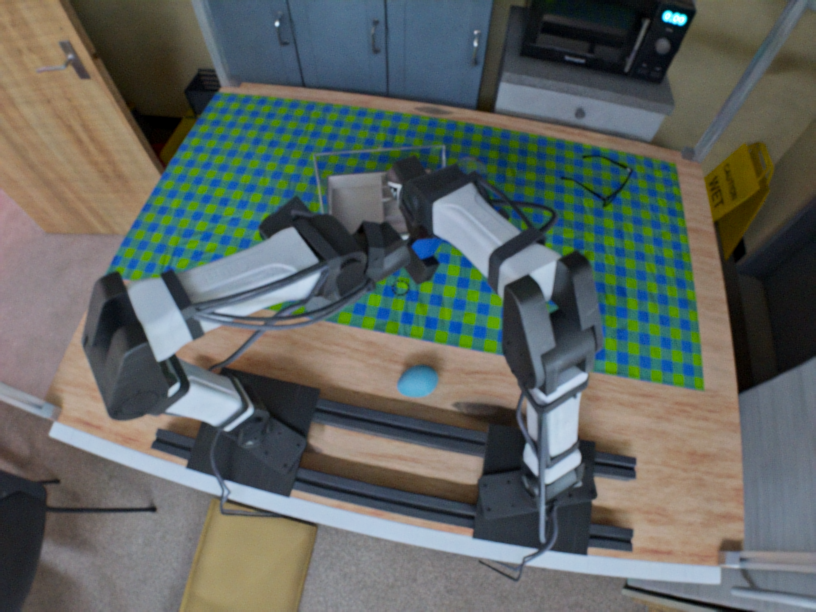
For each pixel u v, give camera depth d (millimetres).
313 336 890
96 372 388
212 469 719
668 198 1082
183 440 746
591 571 693
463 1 1133
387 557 1463
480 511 699
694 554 696
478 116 1205
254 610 1358
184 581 1392
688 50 1494
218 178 1085
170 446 740
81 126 1441
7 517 865
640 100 1277
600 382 852
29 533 937
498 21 1588
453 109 1217
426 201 535
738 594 788
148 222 1019
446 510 711
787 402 869
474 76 1340
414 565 1451
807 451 774
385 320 908
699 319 920
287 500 745
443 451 789
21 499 927
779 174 1781
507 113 1474
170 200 1051
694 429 806
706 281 967
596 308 437
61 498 1495
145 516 1490
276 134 1160
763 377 1782
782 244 1782
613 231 1026
